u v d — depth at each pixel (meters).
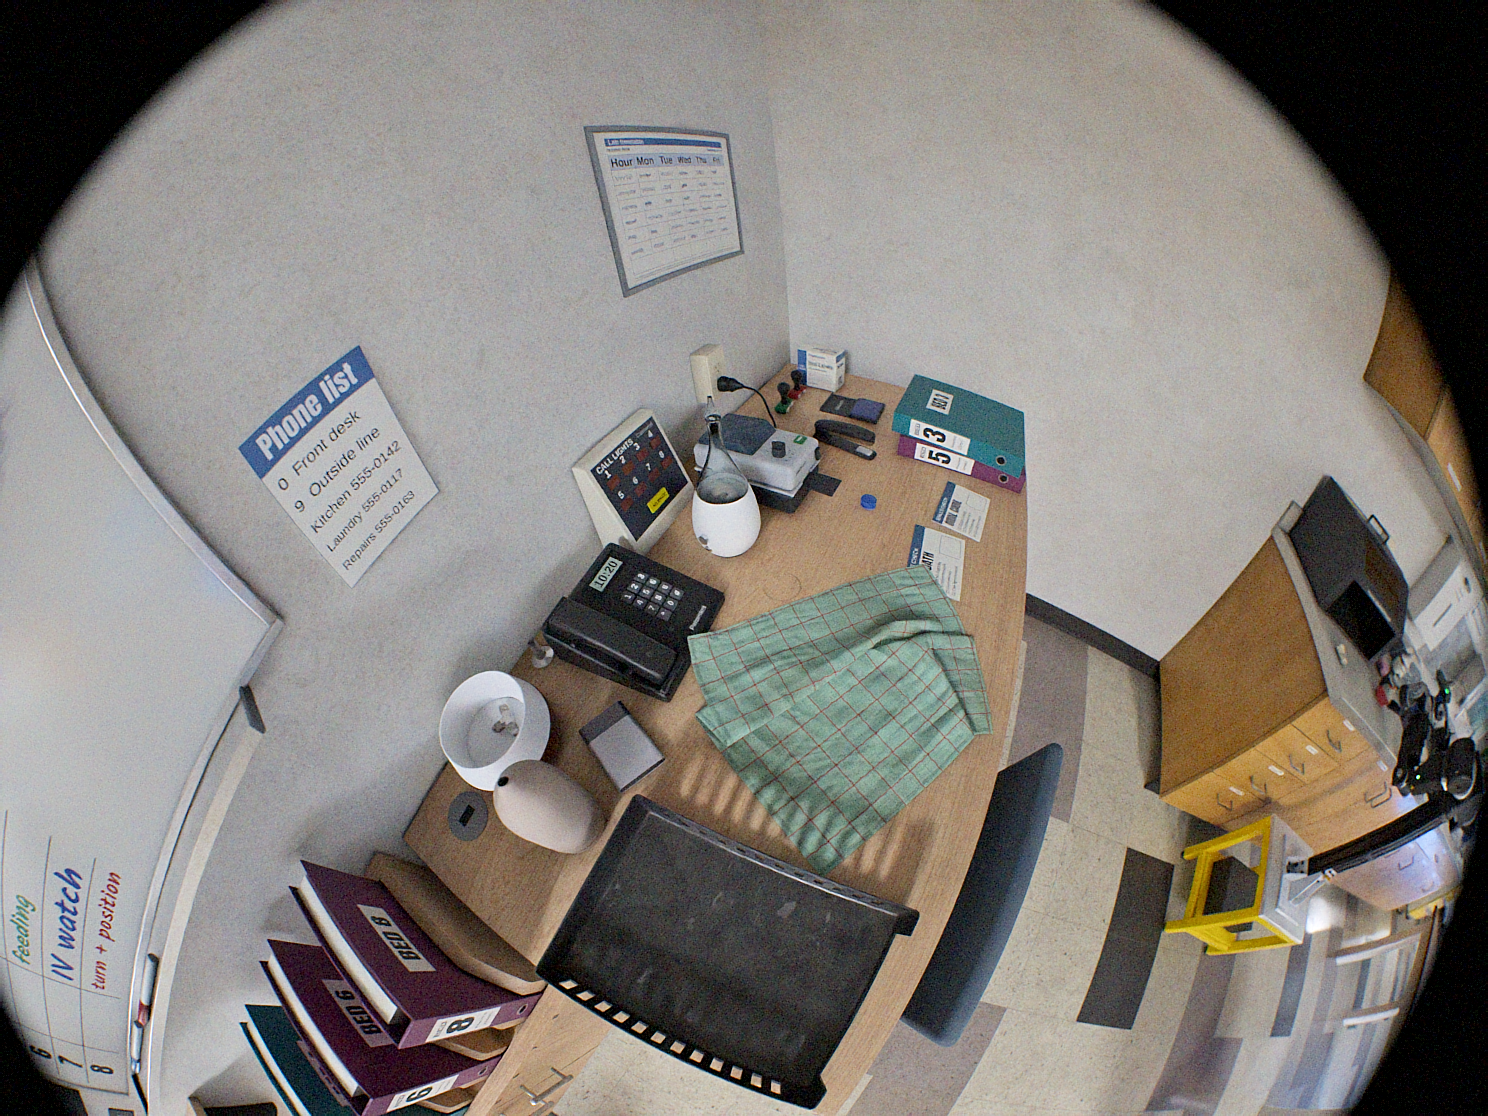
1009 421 0.760
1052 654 1.343
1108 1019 0.635
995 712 0.546
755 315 0.903
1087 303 0.537
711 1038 0.381
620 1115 0.764
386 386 0.327
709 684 0.627
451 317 0.347
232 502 0.222
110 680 0.121
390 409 0.344
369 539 0.390
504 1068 0.418
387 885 0.471
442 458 0.439
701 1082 0.822
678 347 0.730
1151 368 0.534
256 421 0.212
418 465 0.411
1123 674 1.239
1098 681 1.251
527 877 0.511
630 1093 0.809
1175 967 0.622
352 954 0.291
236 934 0.260
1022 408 0.894
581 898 0.444
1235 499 0.552
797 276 0.921
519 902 0.493
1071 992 0.741
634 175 0.400
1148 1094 0.381
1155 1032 0.521
